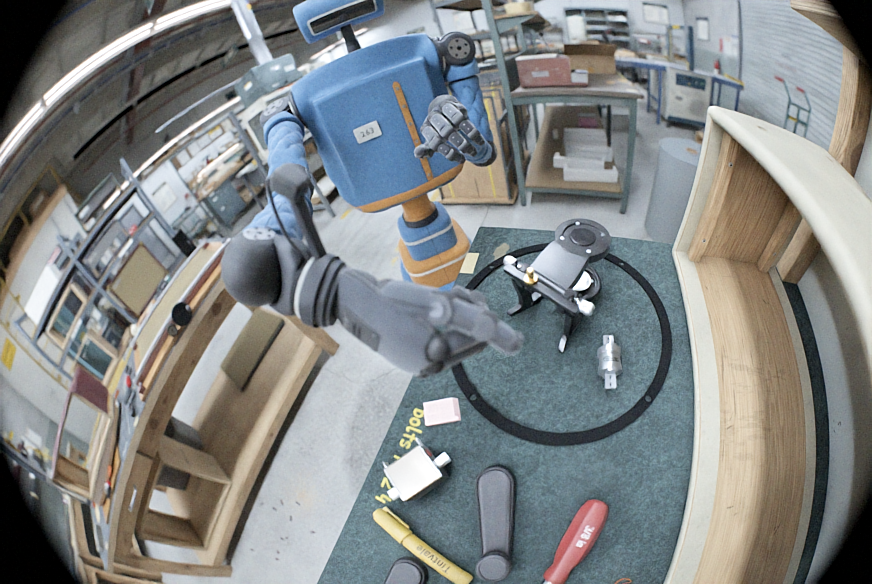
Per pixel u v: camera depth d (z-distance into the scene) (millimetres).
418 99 580
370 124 581
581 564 146
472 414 292
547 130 2472
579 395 269
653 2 2586
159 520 490
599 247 279
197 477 936
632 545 140
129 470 350
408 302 187
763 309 210
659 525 142
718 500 117
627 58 2391
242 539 788
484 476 230
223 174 3701
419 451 250
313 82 494
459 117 314
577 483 208
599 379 273
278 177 152
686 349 251
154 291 1618
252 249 182
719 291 260
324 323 207
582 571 140
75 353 879
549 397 279
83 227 797
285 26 4239
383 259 2013
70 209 931
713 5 1268
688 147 1030
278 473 1083
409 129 621
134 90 1427
